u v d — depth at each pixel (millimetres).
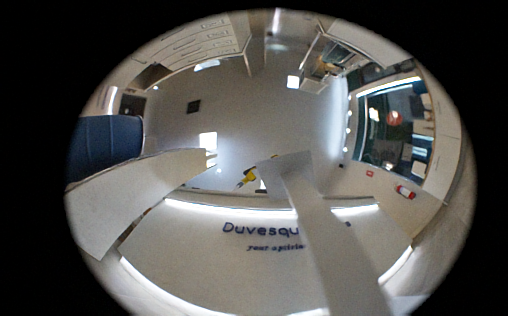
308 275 245
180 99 1462
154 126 1594
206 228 455
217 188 3339
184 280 134
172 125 1957
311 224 205
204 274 201
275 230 515
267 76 1441
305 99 1909
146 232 249
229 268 263
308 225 205
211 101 1792
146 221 317
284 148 2736
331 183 3130
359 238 399
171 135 2148
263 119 2275
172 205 562
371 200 779
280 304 118
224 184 3266
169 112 1632
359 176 1890
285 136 2552
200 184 3228
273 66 1168
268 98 1918
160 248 219
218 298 112
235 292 157
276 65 1136
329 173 3176
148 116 1085
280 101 1977
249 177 1134
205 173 3021
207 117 2075
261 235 473
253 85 1632
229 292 152
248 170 1111
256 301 129
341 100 1763
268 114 2198
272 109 2117
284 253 369
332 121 2242
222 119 2178
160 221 379
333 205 697
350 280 56
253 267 287
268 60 972
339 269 85
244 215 616
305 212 249
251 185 3321
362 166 1776
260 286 200
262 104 2022
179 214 499
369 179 1573
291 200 319
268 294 165
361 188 1811
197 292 106
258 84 1620
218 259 294
